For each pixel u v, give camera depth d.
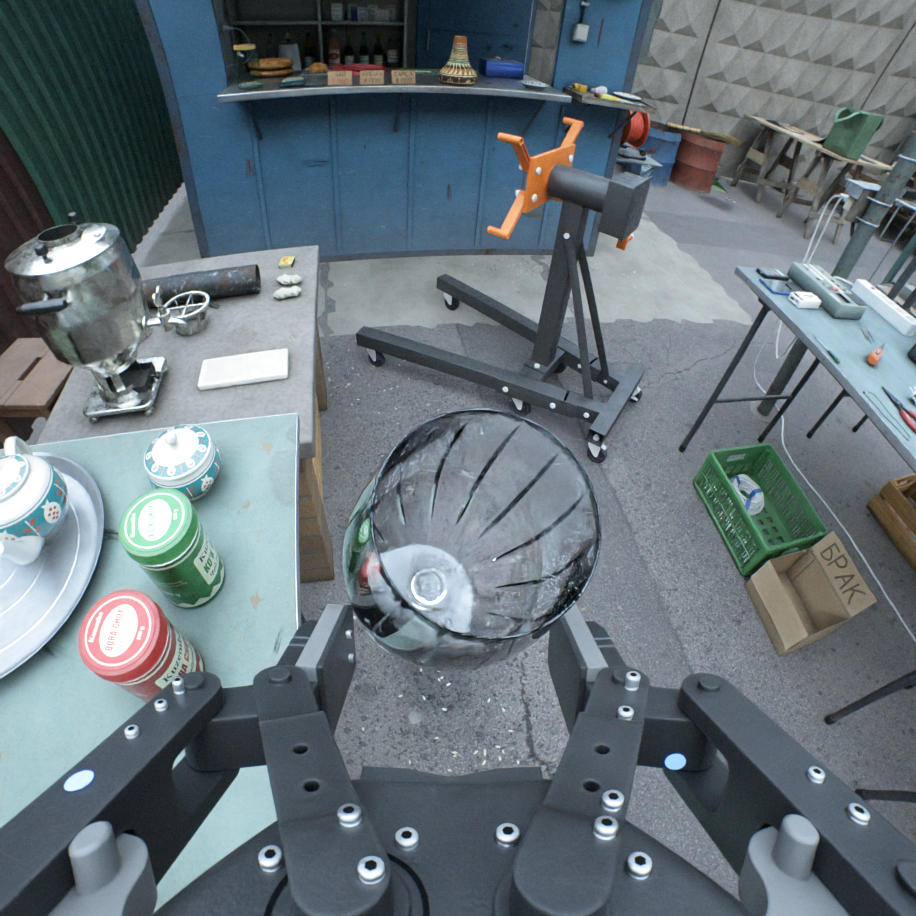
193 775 0.089
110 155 2.120
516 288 2.474
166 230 2.798
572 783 0.066
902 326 1.178
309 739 0.075
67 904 0.053
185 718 0.082
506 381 1.751
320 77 1.865
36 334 1.569
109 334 0.768
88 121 1.904
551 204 2.526
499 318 2.070
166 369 1.020
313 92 1.668
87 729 0.420
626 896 0.051
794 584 1.439
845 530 1.608
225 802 0.398
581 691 0.110
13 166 1.447
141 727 0.077
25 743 0.403
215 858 0.365
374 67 1.948
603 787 0.065
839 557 1.271
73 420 0.909
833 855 0.054
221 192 2.096
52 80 1.687
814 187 3.541
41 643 0.451
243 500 0.636
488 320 2.257
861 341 1.105
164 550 0.440
